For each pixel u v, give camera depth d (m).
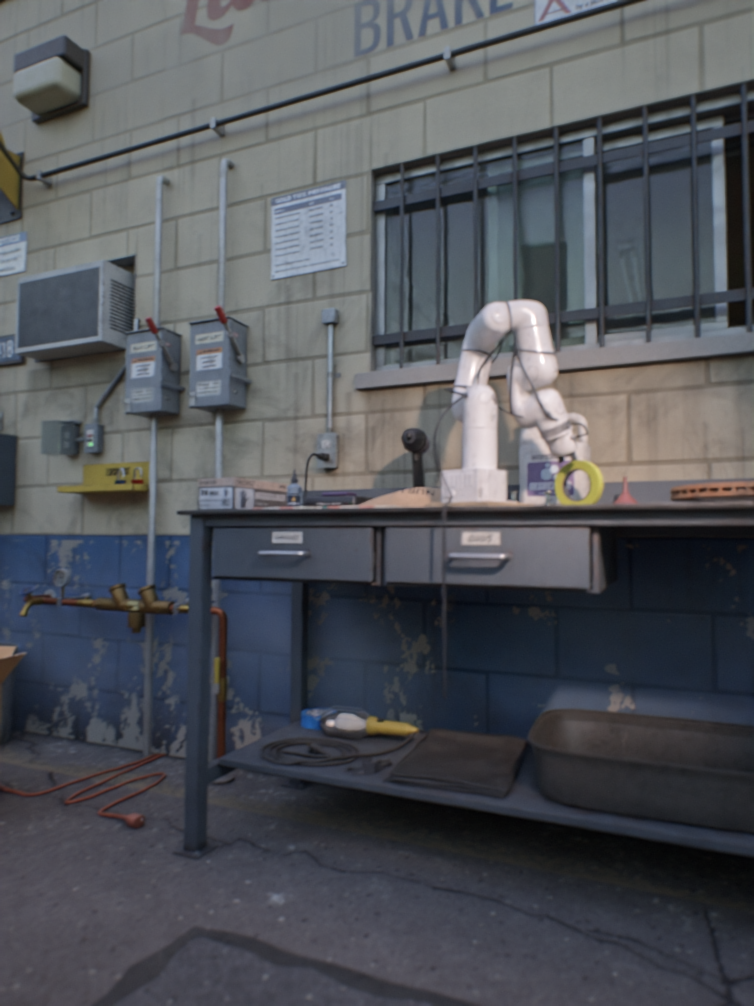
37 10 3.000
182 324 2.581
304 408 2.344
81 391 2.777
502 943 1.357
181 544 2.531
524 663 1.996
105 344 2.619
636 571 1.884
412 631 2.143
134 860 1.697
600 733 1.795
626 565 1.894
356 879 1.608
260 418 2.415
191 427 2.540
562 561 1.406
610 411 1.932
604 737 1.791
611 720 1.795
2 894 1.533
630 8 1.965
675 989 1.221
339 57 2.356
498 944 1.353
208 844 1.776
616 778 1.437
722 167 1.914
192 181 2.596
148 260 2.664
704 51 1.880
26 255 2.952
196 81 2.612
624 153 1.969
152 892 1.545
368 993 1.206
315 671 2.275
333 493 2.006
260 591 2.381
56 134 2.911
